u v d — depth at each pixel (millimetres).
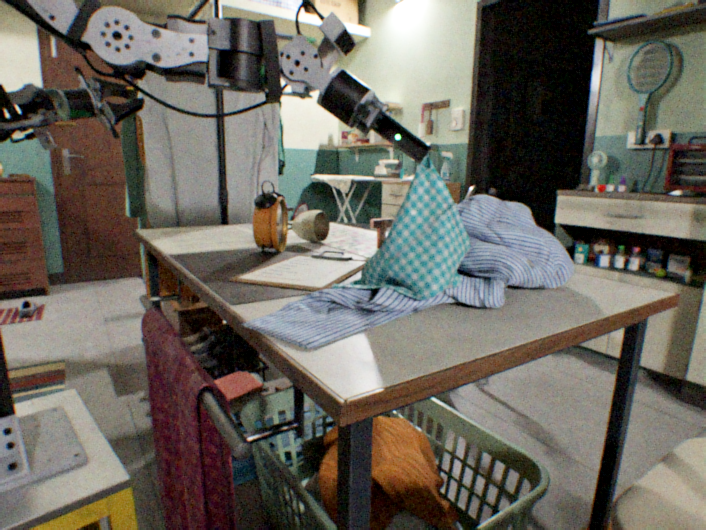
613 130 2345
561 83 4829
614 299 650
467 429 950
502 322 539
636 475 1365
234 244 1072
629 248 2270
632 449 1500
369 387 370
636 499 545
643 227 1970
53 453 665
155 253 1005
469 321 541
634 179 2285
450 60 3249
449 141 3351
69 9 444
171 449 688
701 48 1968
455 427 979
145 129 1453
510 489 1304
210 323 2101
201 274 753
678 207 1843
